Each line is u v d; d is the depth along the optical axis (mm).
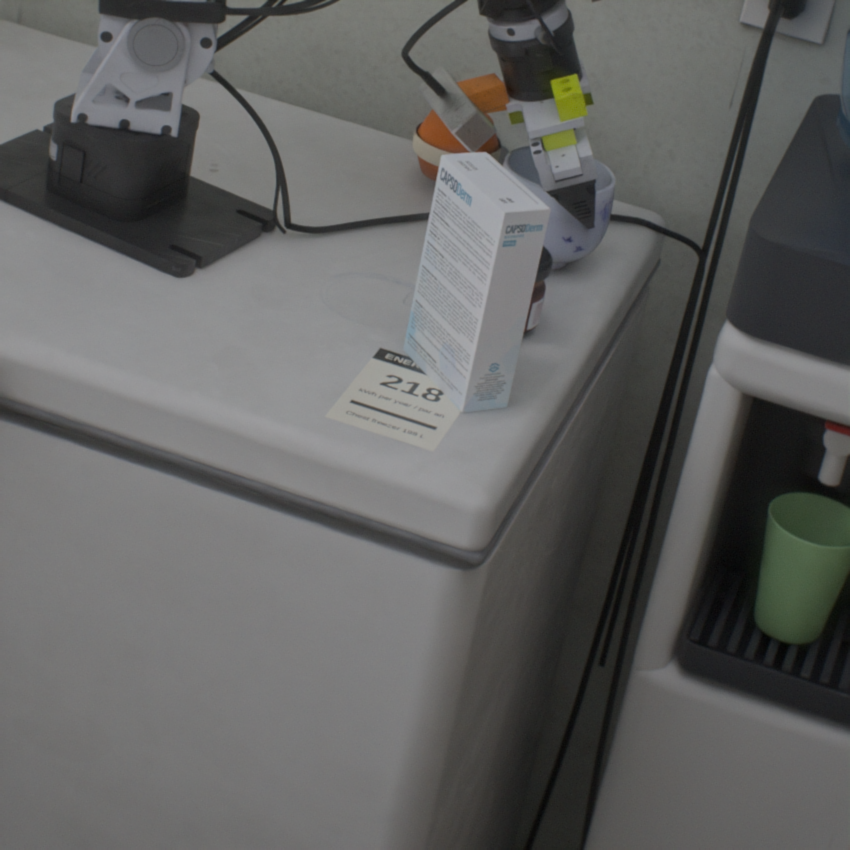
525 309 1566
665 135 2009
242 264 1721
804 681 1727
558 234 1760
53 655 1652
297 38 2084
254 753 1628
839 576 1732
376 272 1747
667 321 2072
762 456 1805
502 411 1595
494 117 2052
